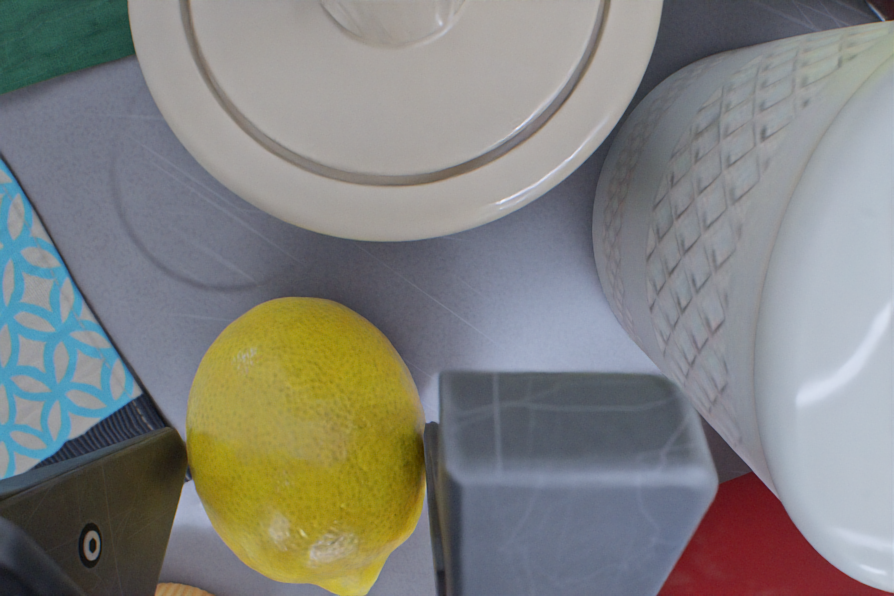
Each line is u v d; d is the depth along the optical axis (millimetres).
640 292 145
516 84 87
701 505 51
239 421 127
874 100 72
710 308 108
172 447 136
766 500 221
